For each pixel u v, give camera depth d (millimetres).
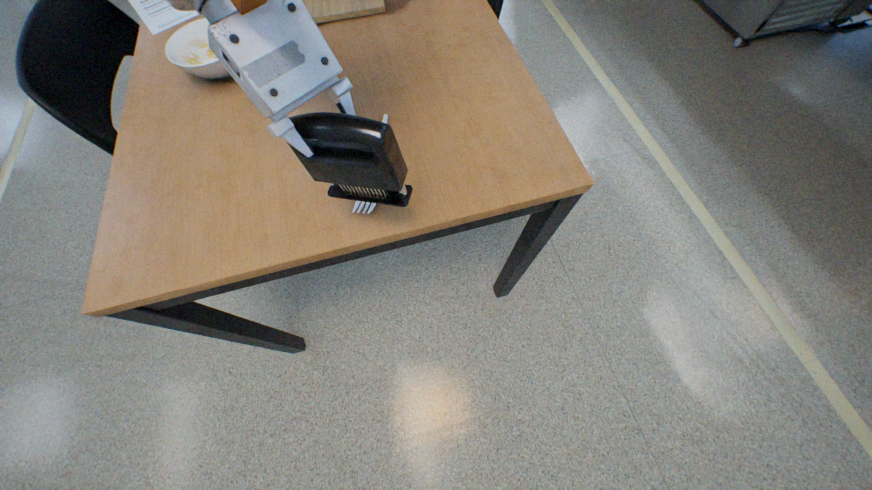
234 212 519
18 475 1009
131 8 2086
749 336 1084
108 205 536
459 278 1216
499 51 655
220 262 483
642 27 1780
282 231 501
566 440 983
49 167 1542
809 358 1046
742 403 1003
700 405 1006
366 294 1206
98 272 485
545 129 563
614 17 1828
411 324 1152
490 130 568
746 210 1282
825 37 1681
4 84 1819
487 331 1130
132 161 575
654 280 1179
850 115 1459
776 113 1483
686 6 1840
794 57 1630
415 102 605
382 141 297
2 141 1629
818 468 927
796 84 1552
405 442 1000
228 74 637
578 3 1897
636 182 1360
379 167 326
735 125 1464
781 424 976
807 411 987
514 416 1016
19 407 1093
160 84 659
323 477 971
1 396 1110
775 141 1417
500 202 505
